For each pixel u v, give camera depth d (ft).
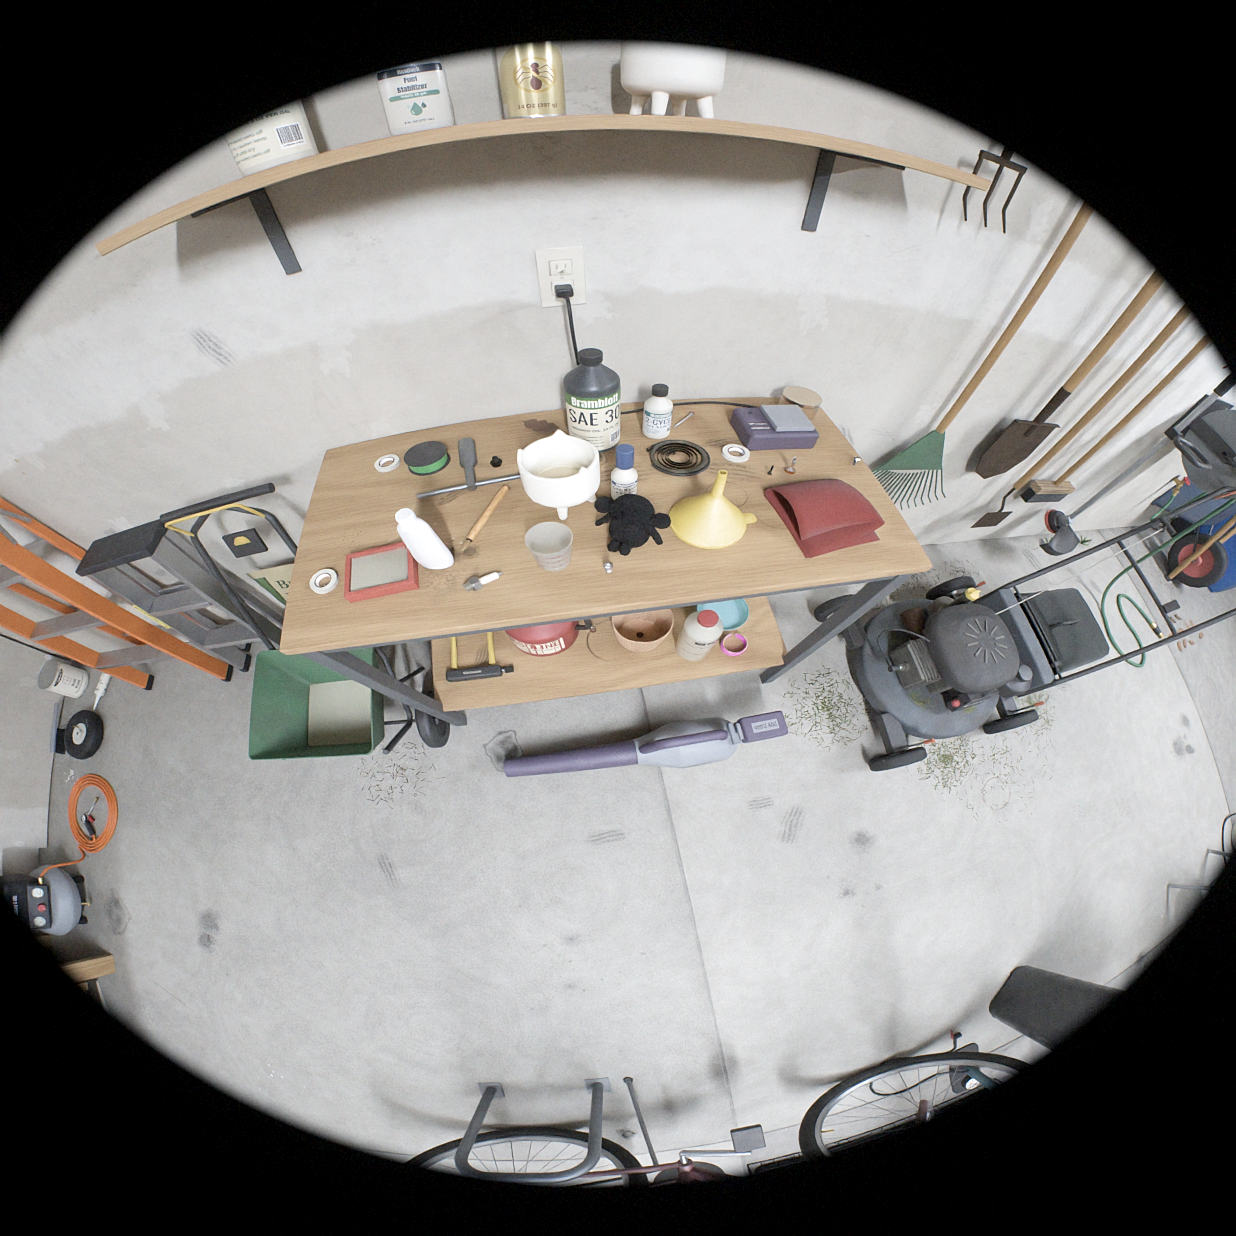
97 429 1.811
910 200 1.325
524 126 0.753
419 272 1.636
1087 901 3.047
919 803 3.914
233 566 3.635
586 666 4.010
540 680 3.953
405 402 2.432
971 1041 2.436
